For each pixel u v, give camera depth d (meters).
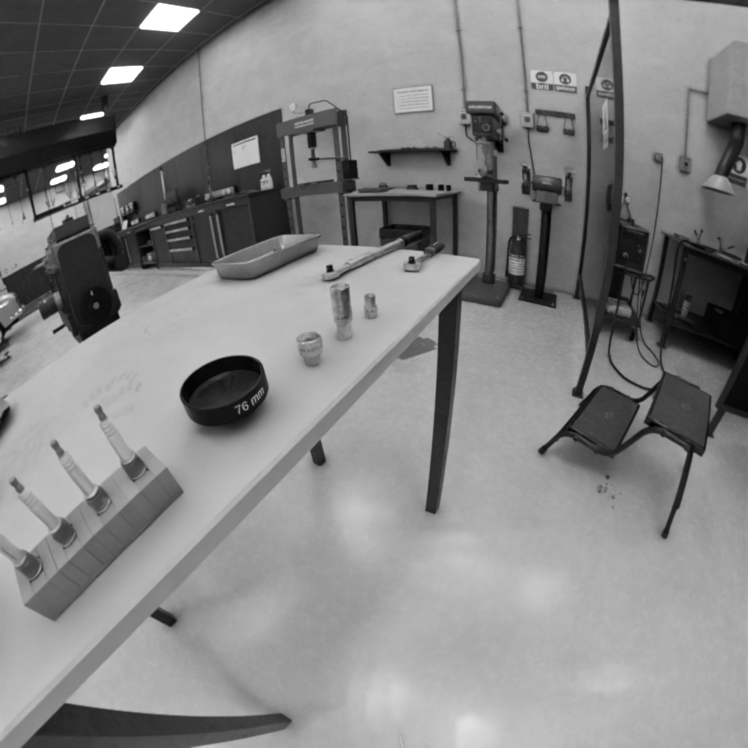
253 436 0.265
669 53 0.947
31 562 0.105
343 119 2.574
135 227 4.976
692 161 1.354
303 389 0.314
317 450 1.280
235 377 0.310
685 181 1.490
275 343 0.395
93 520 0.152
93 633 0.107
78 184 3.461
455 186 2.763
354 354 0.360
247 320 0.462
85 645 0.099
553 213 2.412
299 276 0.612
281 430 0.269
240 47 2.640
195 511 0.201
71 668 0.084
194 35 2.373
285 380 0.329
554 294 2.664
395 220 3.292
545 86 1.737
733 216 1.329
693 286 1.887
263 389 0.273
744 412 0.906
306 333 0.345
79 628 0.107
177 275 4.451
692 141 1.260
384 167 2.994
